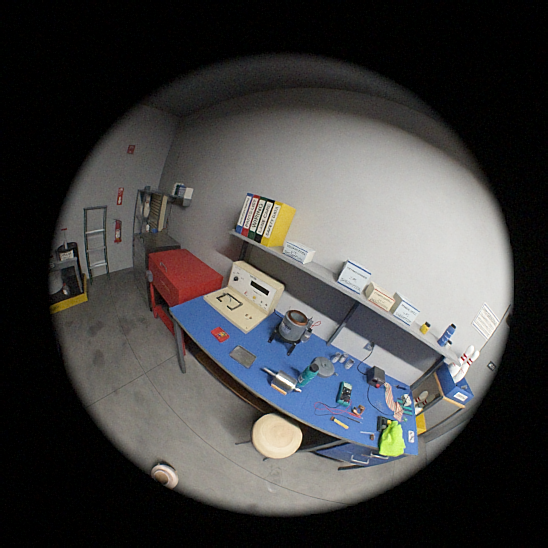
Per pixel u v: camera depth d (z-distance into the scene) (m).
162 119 1.043
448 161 0.405
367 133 0.636
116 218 1.470
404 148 0.556
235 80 0.575
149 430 0.569
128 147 0.931
